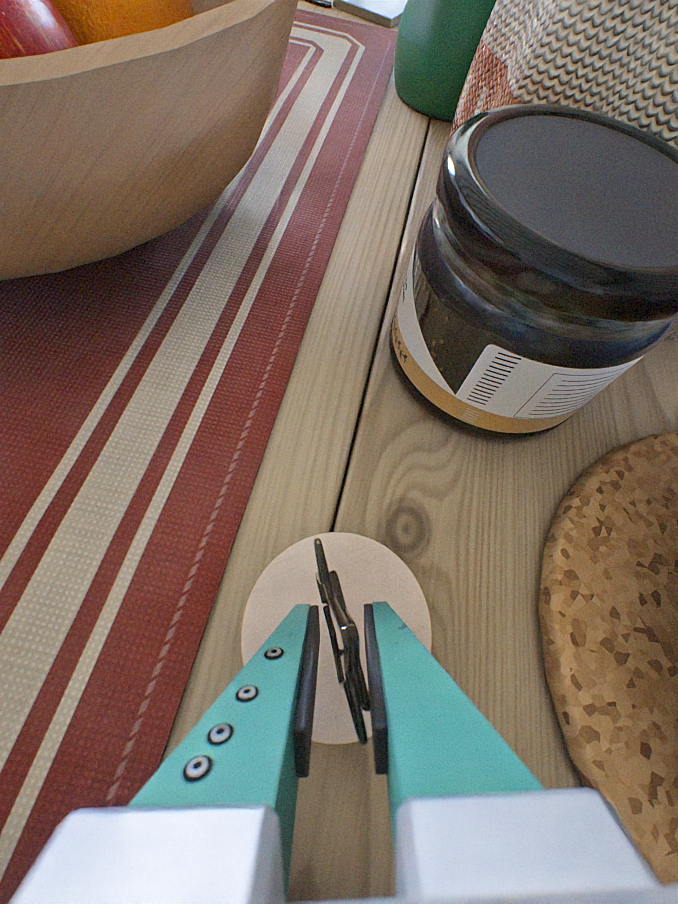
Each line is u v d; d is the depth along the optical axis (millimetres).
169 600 113
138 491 127
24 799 91
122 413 138
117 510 123
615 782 100
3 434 130
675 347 188
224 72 102
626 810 97
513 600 126
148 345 153
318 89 258
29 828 89
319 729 90
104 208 108
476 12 216
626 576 125
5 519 118
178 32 86
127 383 144
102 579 114
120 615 110
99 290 162
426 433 151
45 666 103
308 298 173
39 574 112
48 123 82
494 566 131
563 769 107
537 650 120
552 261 86
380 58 289
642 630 118
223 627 114
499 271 94
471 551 132
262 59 115
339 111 247
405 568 108
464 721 53
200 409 142
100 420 136
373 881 93
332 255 191
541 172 102
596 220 95
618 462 144
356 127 241
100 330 153
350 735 90
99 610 110
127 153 99
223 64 100
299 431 146
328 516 133
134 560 117
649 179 107
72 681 102
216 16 92
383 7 325
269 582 103
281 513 131
